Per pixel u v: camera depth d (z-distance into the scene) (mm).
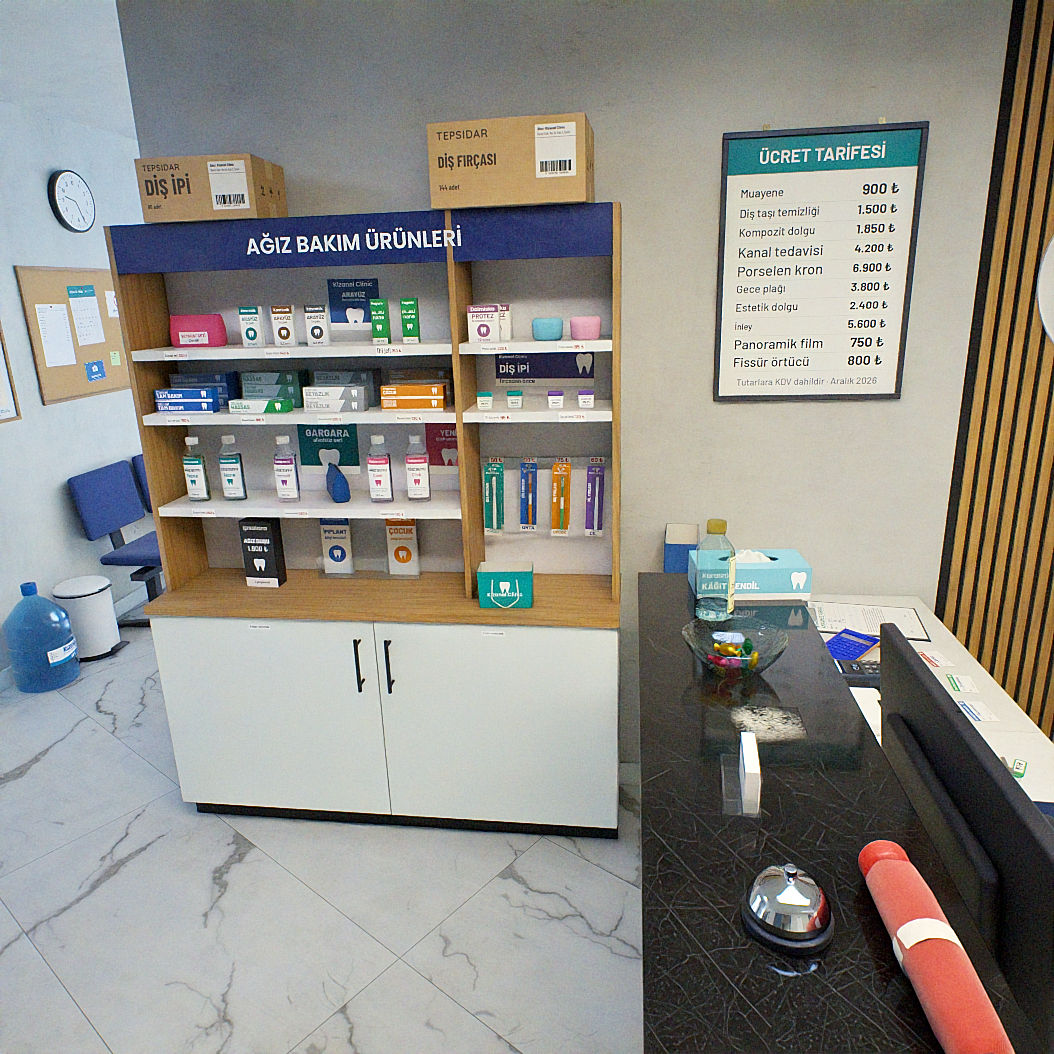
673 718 1114
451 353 2134
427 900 2242
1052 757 1579
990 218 2095
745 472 2382
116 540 4191
